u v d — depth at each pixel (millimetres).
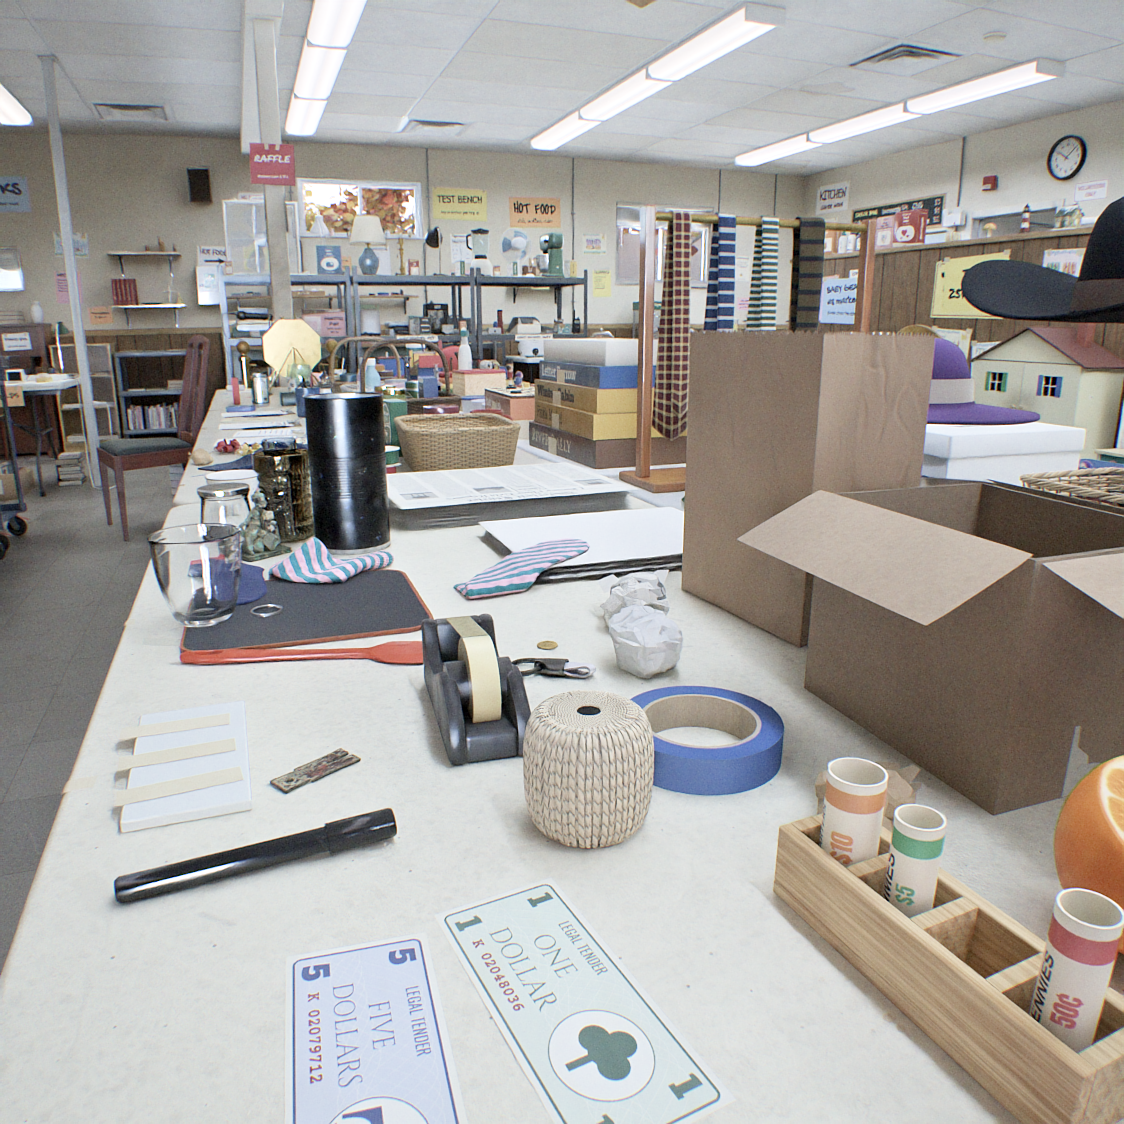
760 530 610
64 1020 343
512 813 502
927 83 5747
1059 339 3654
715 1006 355
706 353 835
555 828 464
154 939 393
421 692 670
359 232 5993
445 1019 349
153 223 7407
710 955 385
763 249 1485
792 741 587
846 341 707
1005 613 472
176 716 609
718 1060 327
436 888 434
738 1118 301
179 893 427
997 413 983
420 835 480
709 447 852
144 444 4219
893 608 461
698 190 9133
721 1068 323
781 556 565
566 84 5915
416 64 5414
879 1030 340
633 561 995
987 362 3947
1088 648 483
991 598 481
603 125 7145
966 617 501
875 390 739
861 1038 336
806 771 547
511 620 835
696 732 602
